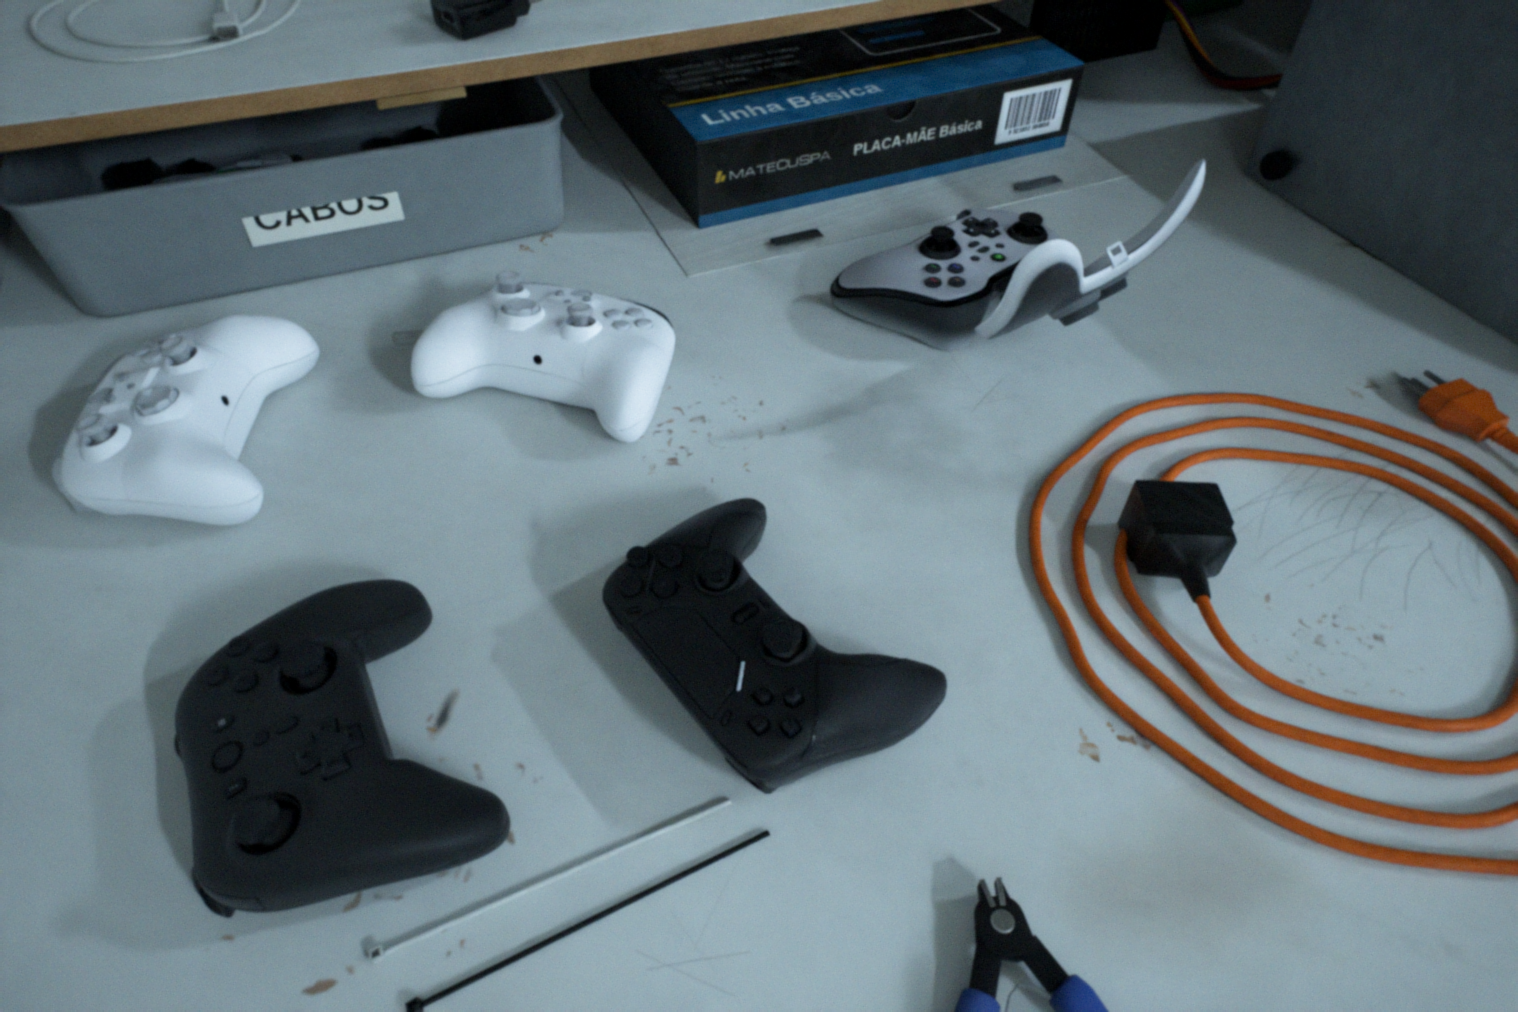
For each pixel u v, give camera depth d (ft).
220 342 1.939
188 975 1.267
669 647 1.466
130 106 1.893
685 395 2.080
